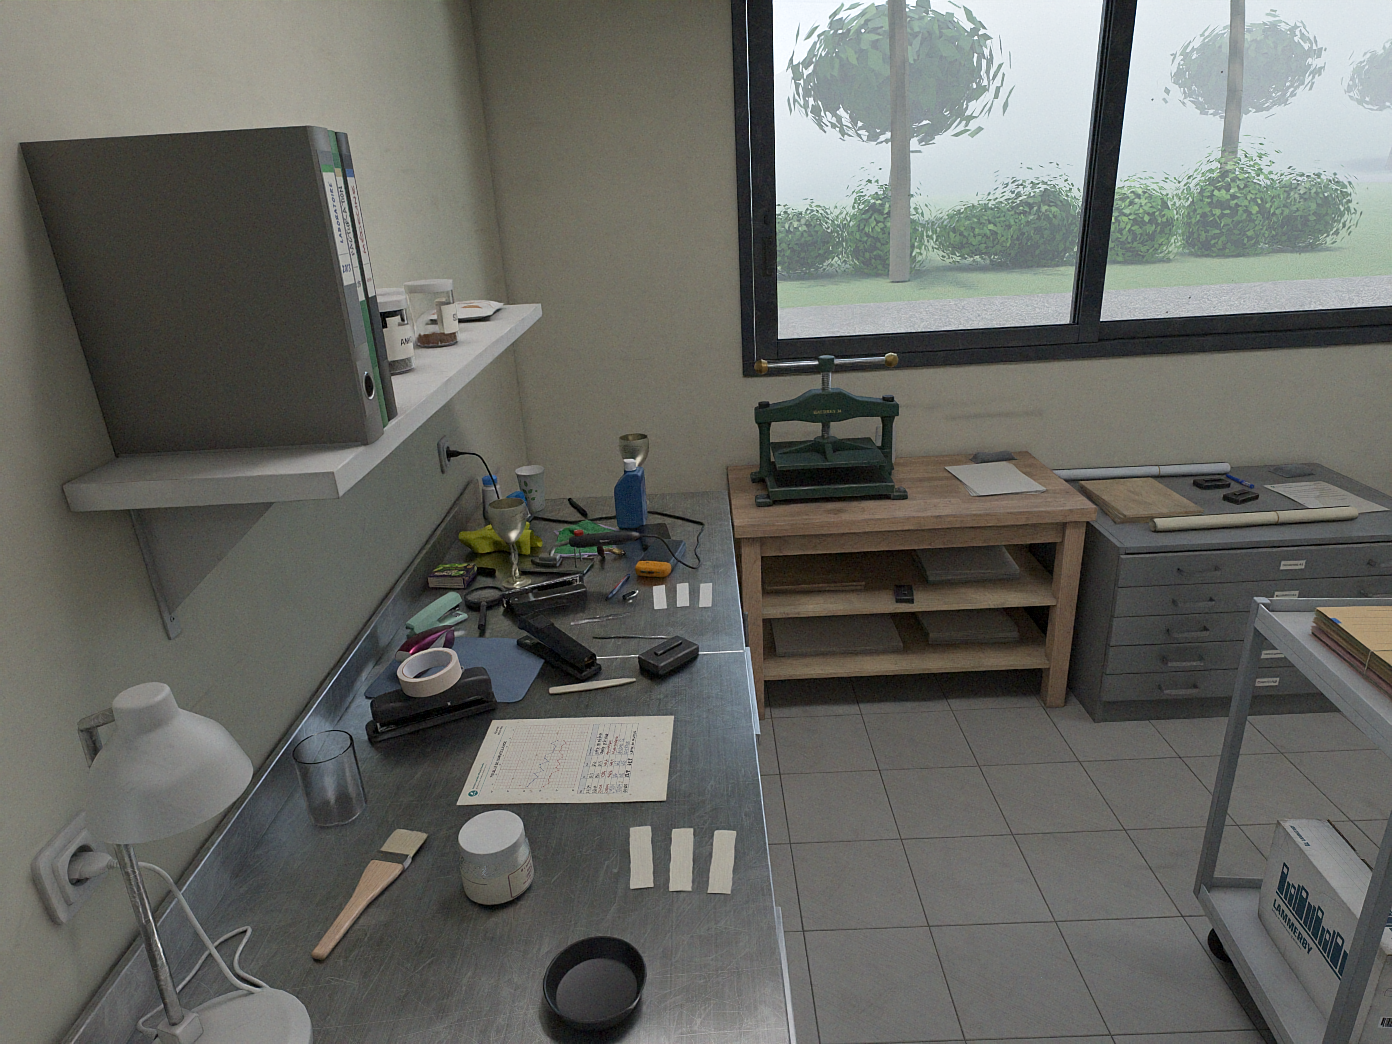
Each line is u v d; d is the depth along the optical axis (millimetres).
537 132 2836
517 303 3035
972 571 2944
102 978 915
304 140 854
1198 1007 1883
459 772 1312
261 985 967
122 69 1019
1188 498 2958
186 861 1067
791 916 2175
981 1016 1891
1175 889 2188
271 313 915
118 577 969
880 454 2823
